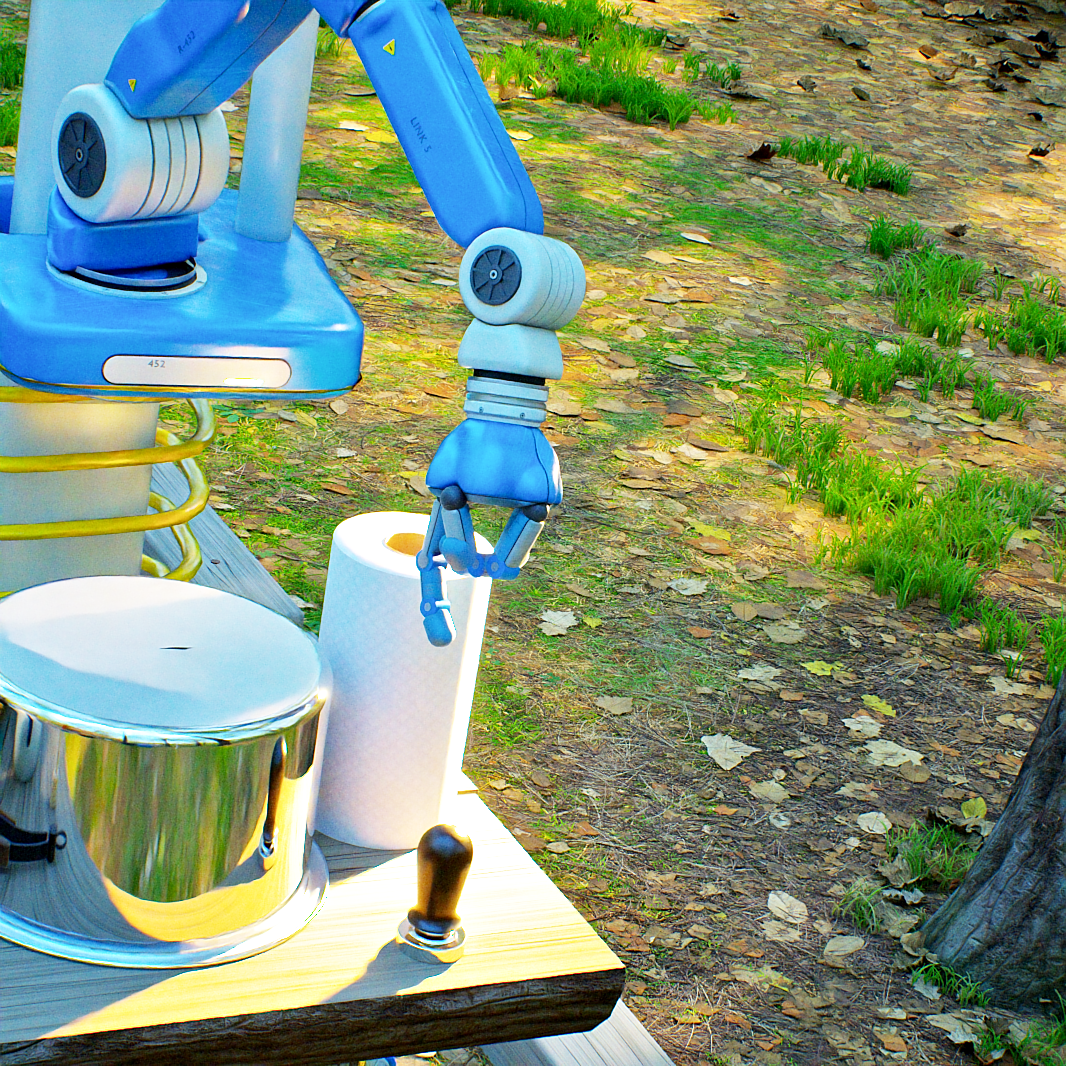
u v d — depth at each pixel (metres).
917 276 6.612
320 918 2.307
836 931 4.017
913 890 4.140
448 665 2.369
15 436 2.805
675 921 3.976
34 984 2.164
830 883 4.135
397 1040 2.251
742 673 4.697
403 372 5.668
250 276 2.697
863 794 4.390
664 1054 3.518
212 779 2.177
